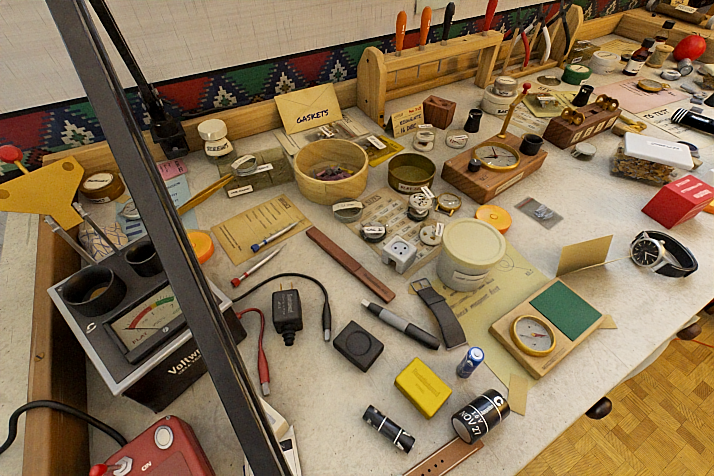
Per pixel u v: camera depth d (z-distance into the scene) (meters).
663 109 0.698
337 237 0.456
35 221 0.471
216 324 0.137
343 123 0.648
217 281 0.407
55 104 0.466
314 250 0.440
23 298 0.389
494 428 0.304
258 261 0.427
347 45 0.629
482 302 0.390
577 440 1.088
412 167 0.555
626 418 1.132
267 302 0.388
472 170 0.493
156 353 0.267
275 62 0.582
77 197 0.500
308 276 0.408
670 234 0.464
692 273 0.420
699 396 1.181
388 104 0.703
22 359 0.342
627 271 0.422
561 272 0.413
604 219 0.483
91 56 0.134
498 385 0.329
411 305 0.387
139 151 0.136
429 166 0.535
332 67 0.643
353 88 0.664
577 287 0.405
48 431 0.255
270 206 0.495
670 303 0.392
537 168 0.552
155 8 0.453
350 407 0.315
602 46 0.931
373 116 0.650
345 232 0.462
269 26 0.539
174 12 0.466
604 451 1.068
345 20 0.595
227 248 0.440
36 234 0.455
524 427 0.305
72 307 0.276
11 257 0.428
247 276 0.408
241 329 0.339
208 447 0.292
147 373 0.266
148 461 0.256
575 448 1.073
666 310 0.385
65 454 0.260
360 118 0.665
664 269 0.401
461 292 0.399
